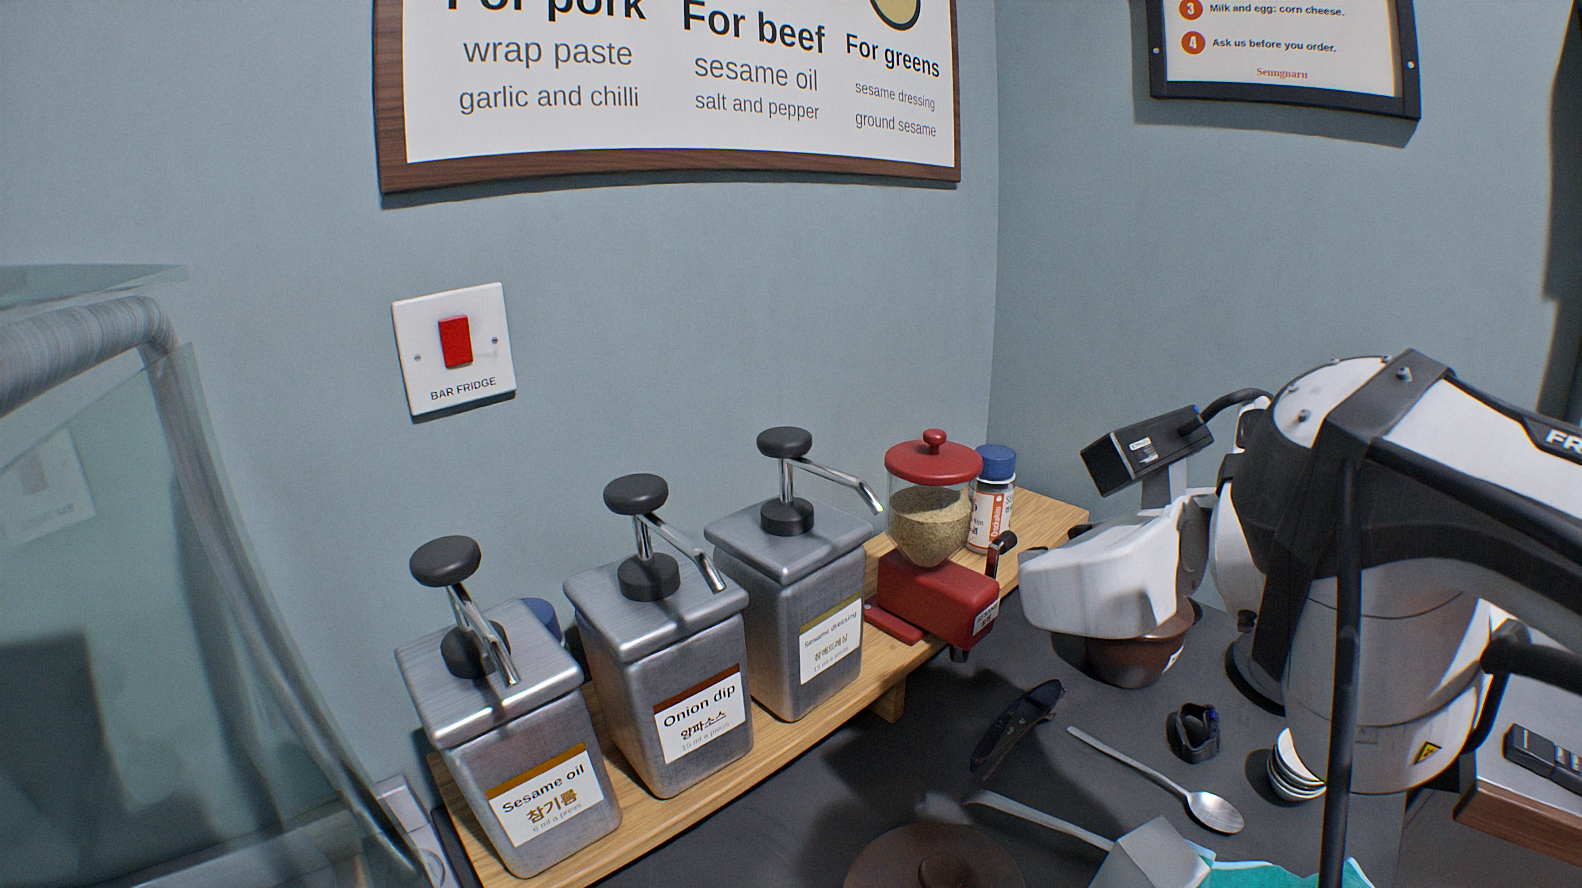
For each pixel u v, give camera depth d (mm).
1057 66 700
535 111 393
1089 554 293
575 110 413
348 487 384
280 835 353
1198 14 528
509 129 385
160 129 225
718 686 407
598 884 422
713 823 489
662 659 370
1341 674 115
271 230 302
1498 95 289
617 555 566
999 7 725
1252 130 542
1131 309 741
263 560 345
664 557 406
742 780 437
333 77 297
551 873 345
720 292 568
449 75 342
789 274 618
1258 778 451
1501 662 68
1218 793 449
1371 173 449
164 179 238
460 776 288
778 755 460
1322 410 147
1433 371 124
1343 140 461
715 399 597
